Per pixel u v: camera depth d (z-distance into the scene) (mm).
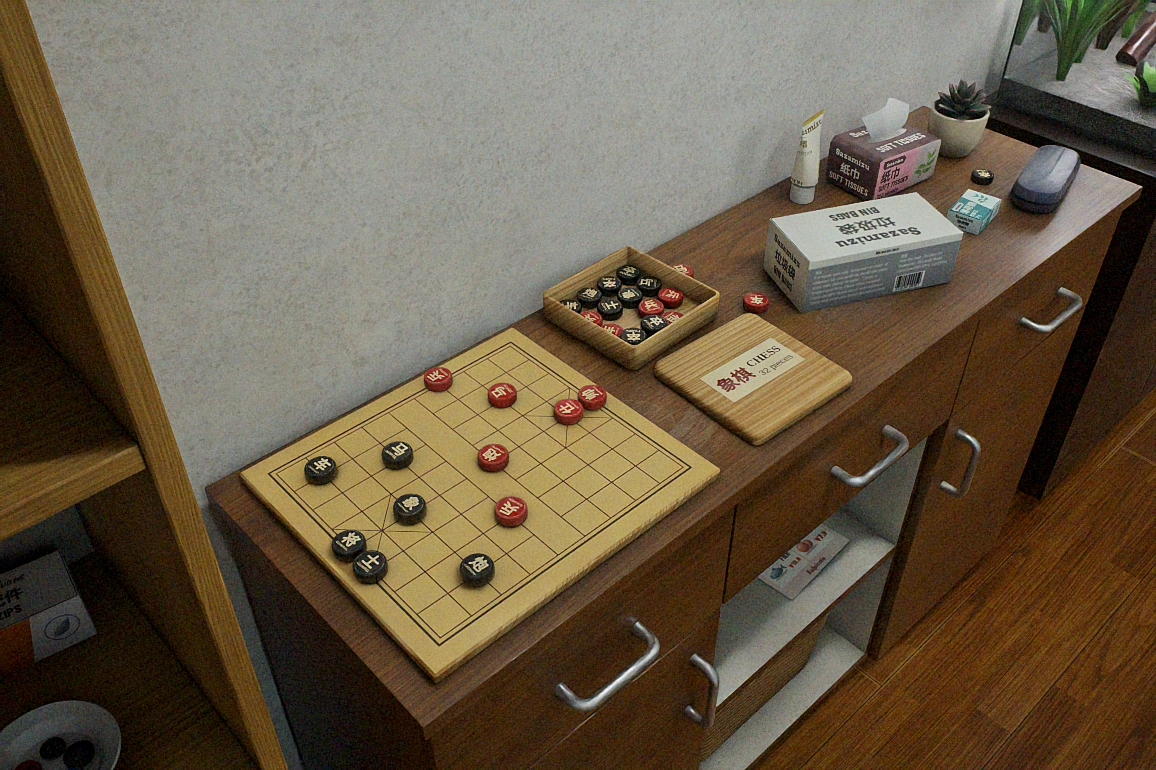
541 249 1191
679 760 1276
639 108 1192
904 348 1158
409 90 958
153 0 762
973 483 1603
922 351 1155
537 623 873
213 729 797
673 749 1242
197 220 872
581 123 1137
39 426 570
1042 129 1675
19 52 424
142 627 870
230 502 979
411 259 1060
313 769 1291
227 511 971
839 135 1402
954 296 1234
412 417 1053
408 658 846
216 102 834
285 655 1109
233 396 987
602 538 929
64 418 575
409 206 1025
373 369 1098
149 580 765
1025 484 2001
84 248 483
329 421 1066
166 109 808
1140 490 2102
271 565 930
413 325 1107
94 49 750
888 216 1237
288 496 969
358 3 879
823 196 1413
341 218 974
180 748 785
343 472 993
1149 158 1600
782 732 1600
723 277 1265
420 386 1090
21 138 450
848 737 1680
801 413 1061
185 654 799
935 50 1605
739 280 1260
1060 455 1928
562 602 890
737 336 1152
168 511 592
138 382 537
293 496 969
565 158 1146
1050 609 1875
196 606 659
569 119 1121
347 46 891
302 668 1075
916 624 1850
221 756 780
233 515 967
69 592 835
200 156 846
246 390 994
